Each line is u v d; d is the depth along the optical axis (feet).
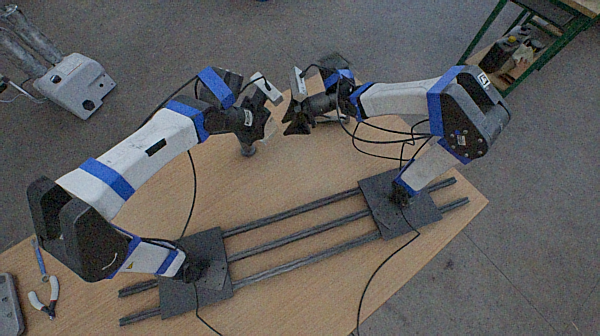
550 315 4.191
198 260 2.052
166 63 7.382
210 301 1.961
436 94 1.138
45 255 2.205
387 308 4.351
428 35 7.824
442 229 2.282
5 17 4.948
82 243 0.819
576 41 7.763
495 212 5.116
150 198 2.466
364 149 2.693
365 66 7.163
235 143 2.752
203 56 7.482
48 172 5.717
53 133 6.260
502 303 4.319
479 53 6.537
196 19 8.397
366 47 7.552
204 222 2.349
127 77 7.152
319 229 2.241
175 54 7.563
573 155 5.723
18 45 5.386
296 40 7.742
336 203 2.419
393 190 2.297
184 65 7.317
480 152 1.146
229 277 2.045
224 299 2.043
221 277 2.016
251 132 1.797
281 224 2.333
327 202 2.357
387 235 2.186
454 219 2.323
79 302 2.022
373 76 6.973
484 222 5.025
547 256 4.669
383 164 2.606
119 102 6.701
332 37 7.790
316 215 2.368
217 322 1.963
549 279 4.472
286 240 2.201
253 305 2.021
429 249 2.203
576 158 5.683
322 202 2.358
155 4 8.944
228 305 2.021
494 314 4.243
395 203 2.246
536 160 5.675
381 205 2.281
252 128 1.790
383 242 2.241
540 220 5.009
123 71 7.279
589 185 5.349
